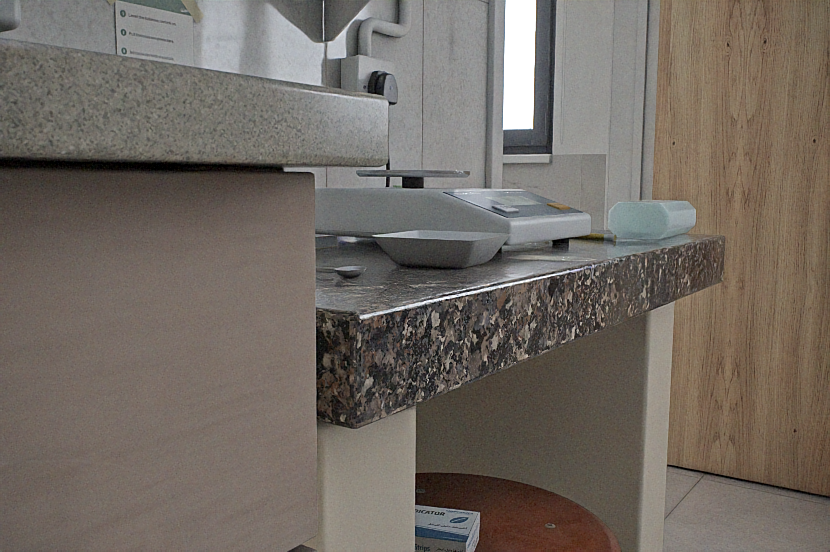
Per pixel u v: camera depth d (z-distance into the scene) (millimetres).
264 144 274
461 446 1094
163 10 908
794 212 2167
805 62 2117
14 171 235
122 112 227
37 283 243
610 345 958
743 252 2250
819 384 2174
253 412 324
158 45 907
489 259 623
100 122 222
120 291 268
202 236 295
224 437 312
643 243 846
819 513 2093
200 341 298
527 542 814
